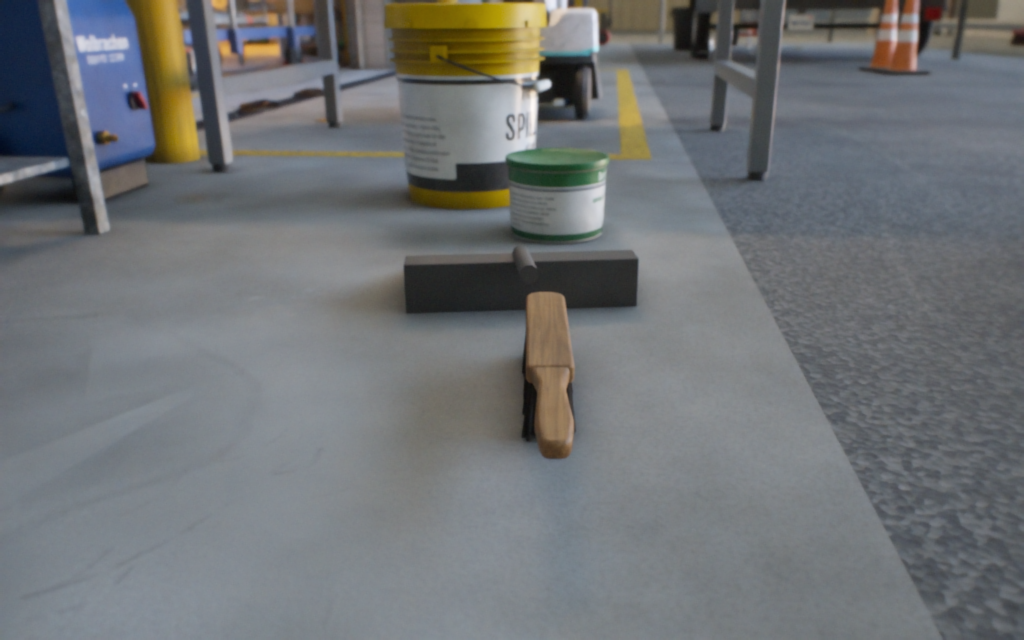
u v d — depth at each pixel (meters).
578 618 0.509
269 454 0.702
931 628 0.498
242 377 0.852
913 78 4.704
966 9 6.455
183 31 3.907
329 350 0.920
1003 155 2.149
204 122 1.937
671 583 0.539
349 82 4.623
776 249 1.304
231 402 0.797
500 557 0.566
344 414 0.772
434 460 0.691
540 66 2.977
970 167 1.985
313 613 0.514
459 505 0.627
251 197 1.703
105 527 0.603
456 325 0.992
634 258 1.031
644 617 0.509
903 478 0.659
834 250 1.296
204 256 1.285
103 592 0.535
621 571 0.551
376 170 1.993
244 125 2.835
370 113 3.165
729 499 0.632
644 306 1.053
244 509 0.624
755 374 0.852
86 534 0.595
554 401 0.628
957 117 2.936
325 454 0.701
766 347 0.921
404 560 0.564
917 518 0.607
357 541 0.585
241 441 0.724
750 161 1.829
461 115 1.513
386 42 5.684
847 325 0.984
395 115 3.097
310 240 1.373
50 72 1.522
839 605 0.518
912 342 0.932
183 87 2.080
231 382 0.841
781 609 0.515
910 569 0.551
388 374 0.857
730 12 2.495
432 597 0.528
